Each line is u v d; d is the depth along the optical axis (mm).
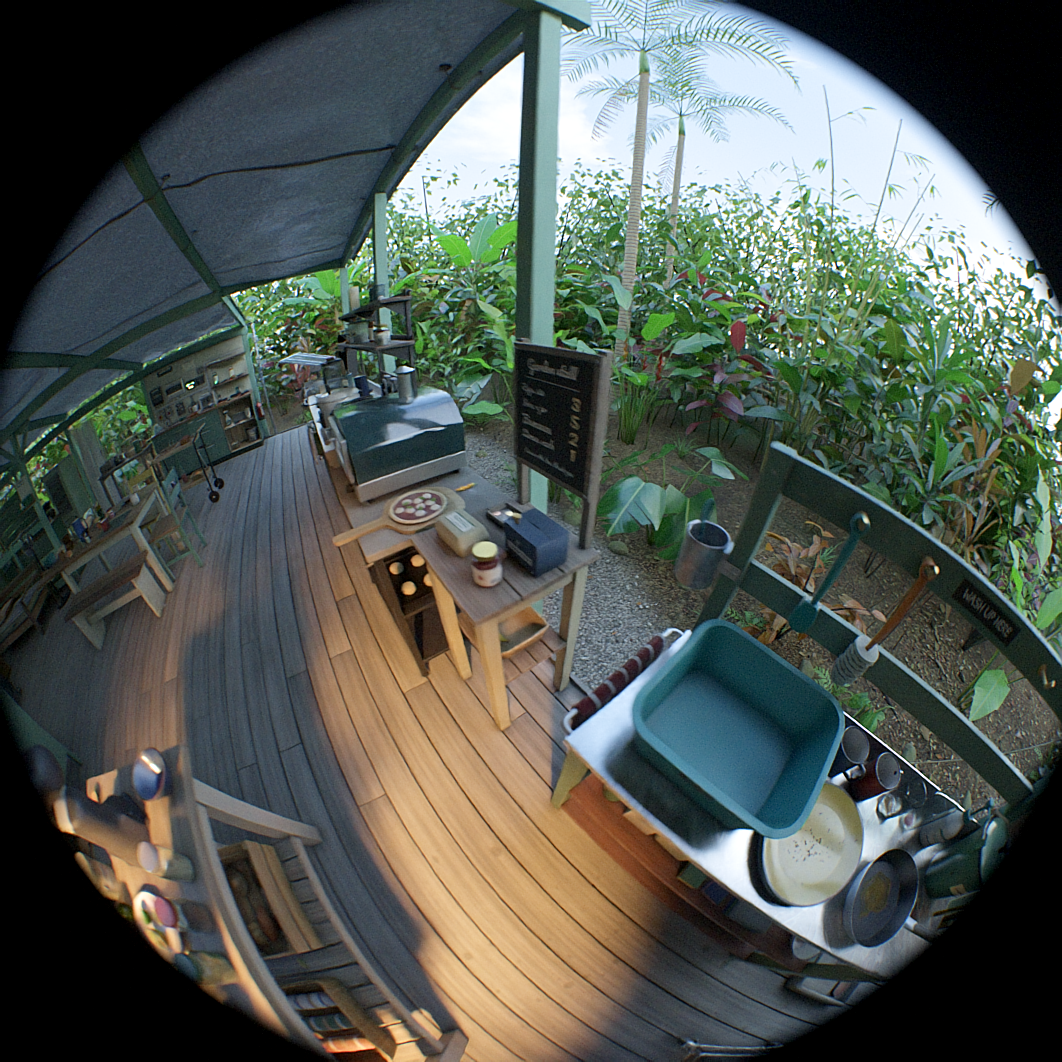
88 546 972
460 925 626
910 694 322
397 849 846
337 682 1429
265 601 1781
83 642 972
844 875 211
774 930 310
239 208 865
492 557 821
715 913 415
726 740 513
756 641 549
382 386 1893
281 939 288
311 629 1661
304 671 1437
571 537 1050
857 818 291
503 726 1294
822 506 422
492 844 914
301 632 1633
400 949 494
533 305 855
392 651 1611
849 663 397
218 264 1406
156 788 277
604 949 551
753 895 261
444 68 421
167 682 1121
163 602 1575
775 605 555
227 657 1392
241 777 894
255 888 410
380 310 1948
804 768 378
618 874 809
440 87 550
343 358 3295
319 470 3304
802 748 439
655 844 617
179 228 641
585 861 862
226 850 419
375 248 1644
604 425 779
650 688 489
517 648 1142
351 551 2231
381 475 1214
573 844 921
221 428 3499
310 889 499
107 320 777
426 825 949
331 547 2257
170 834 215
